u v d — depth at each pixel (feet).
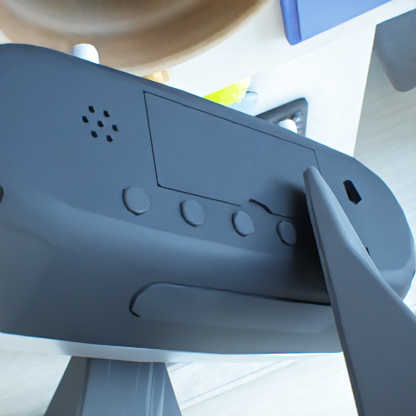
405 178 5.532
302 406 5.026
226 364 5.047
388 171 5.572
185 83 1.496
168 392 0.606
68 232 0.380
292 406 5.035
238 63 1.505
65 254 0.383
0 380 5.396
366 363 0.393
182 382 5.044
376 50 4.671
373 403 0.375
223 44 1.418
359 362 0.396
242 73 1.548
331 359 5.115
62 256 0.383
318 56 2.736
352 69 2.945
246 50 1.470
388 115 5.745
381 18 1.564
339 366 5.090
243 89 2.185
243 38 1.426
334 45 2.707
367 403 0.377
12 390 5.355
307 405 5.024
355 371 0.394
